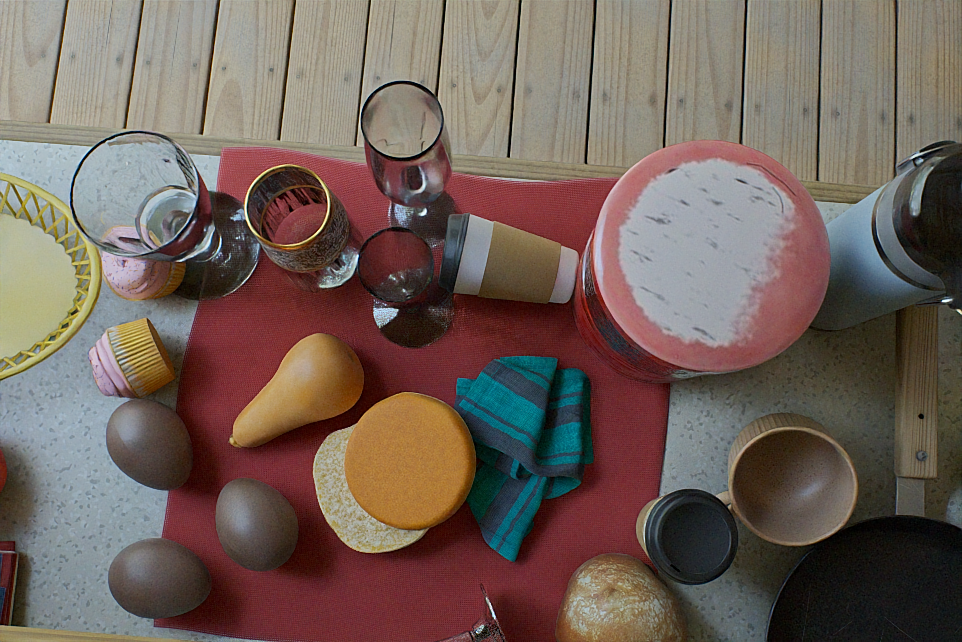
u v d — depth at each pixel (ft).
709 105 5.800
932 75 5.833
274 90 5.808
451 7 5.893
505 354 2.550
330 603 2.450
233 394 2.533
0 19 5.873
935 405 2.352
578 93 5.808
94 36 5.857
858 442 2.519
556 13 5.889
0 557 2.407
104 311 2.568
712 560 2.132
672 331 1.905
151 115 5.780
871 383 2.544
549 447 2.455
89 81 5.812
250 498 2.327
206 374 2.540
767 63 5.841
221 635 2.436
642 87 5.815
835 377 2.546
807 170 5.736
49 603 2.450
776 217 1.939
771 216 1.939
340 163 2.632
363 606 2.448
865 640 2.432
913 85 5.823
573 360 2.549
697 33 5.871
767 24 5.881
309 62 5.835
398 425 2.345
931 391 2.357
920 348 2.374
